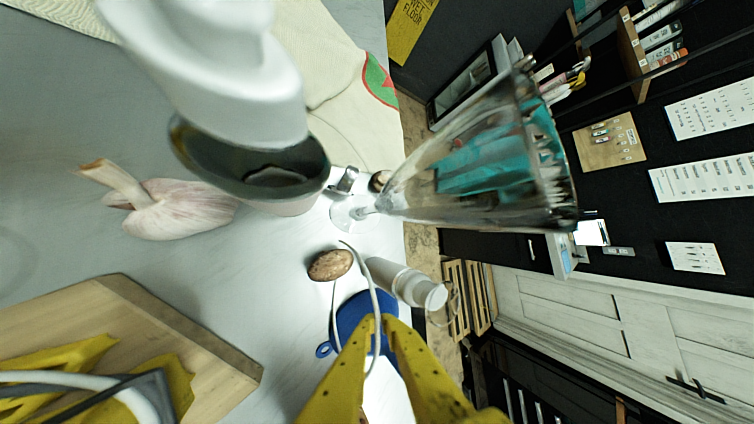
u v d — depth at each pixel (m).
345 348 0.063
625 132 0.955
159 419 0.058
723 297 0.729
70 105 0.097
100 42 0.107
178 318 0.103
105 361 0.081
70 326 0.078
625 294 1.031
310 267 0.132
